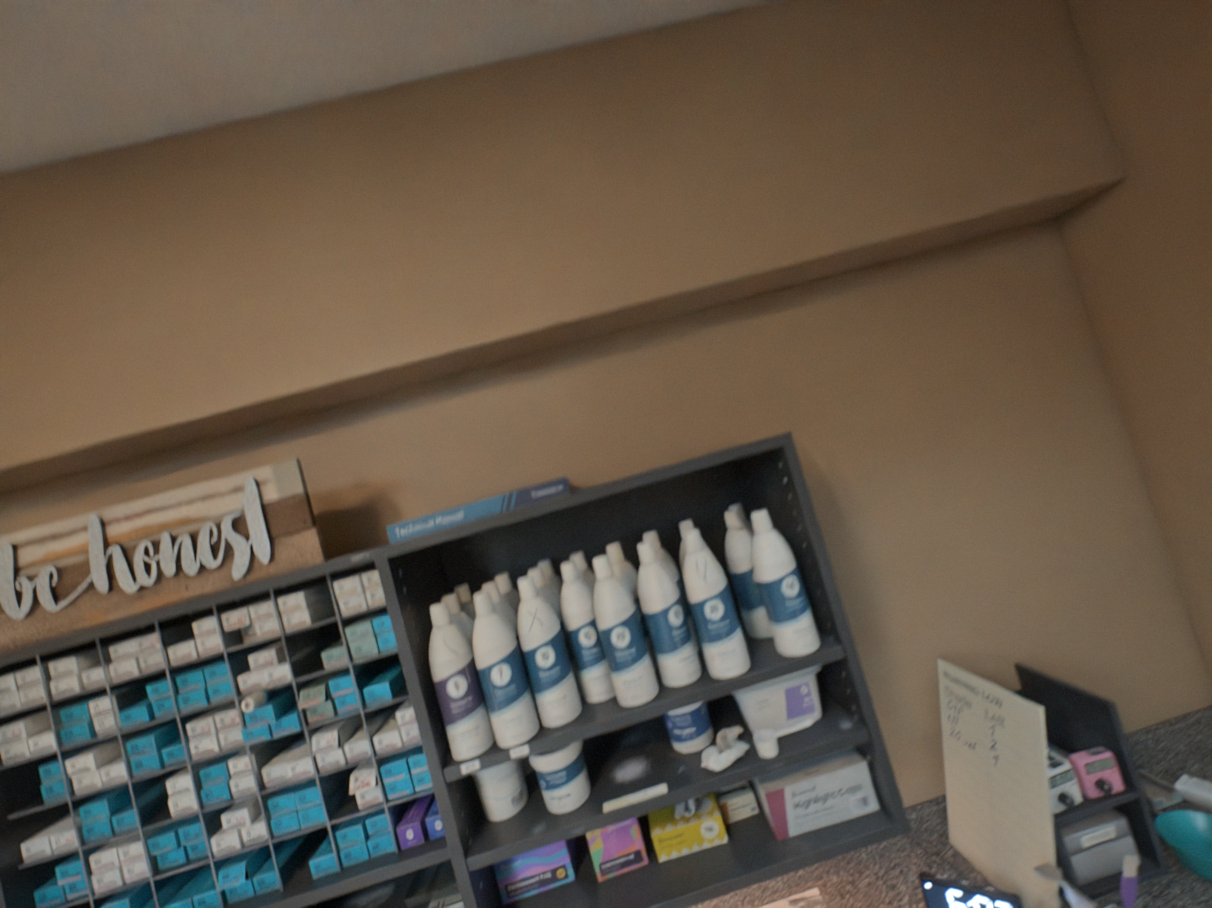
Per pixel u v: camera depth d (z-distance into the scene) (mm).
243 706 850
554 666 880
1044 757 881
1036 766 896
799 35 1090
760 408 1206
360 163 1025
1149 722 1202
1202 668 1217
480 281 1021
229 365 987
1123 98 1075
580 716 888
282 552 908
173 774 1012
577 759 893
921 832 1135
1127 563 1225
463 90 1046
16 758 882
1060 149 1102
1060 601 1211
